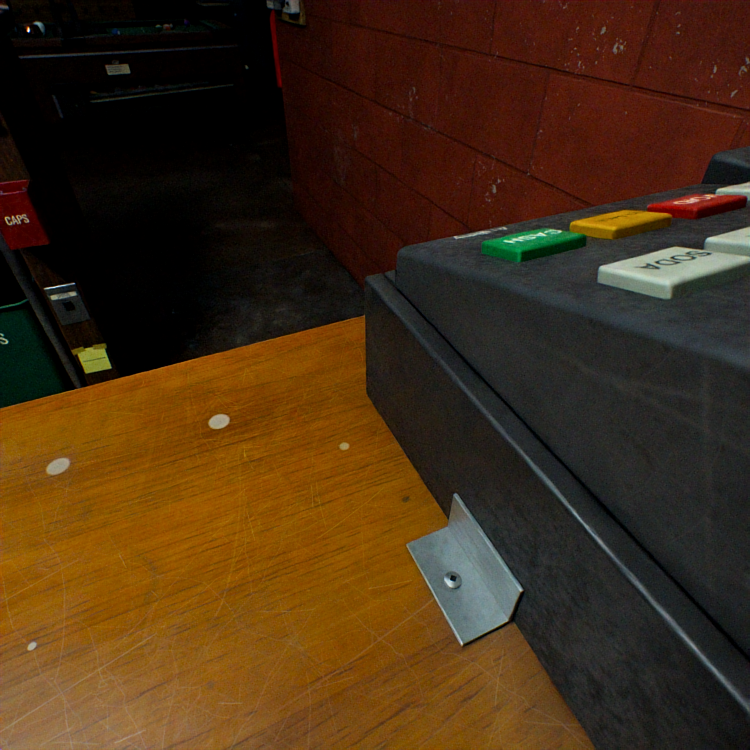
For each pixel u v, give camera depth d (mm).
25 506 303
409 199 1612
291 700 222
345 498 306
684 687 149
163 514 298
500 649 238
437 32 1234
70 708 221
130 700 223
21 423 359
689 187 343
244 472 322
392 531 288
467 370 239
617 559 163
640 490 157
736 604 135
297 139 2579
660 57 746
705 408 128
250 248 2611
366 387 371
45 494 310
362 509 300
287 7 2027
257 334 2006
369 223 1982
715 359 122
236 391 384
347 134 1943
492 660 234
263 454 334
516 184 1116
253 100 5454
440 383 250
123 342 1813
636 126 810
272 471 323
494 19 1041
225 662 234
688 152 744
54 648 240
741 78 657
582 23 852
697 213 250
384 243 1897
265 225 2838
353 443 341
